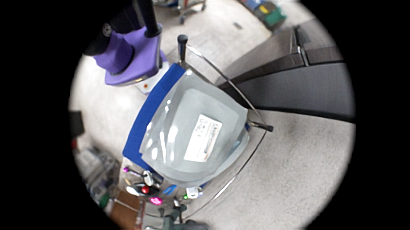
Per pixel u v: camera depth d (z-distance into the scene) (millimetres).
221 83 671
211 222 206
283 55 177
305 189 88
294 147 208
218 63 1095
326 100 124
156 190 236
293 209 71
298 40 165
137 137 209
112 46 72
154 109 222
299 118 241
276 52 225
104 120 583
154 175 222
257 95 486
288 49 163
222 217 207
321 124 139
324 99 131
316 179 76
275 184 185
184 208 100
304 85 186
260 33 1322
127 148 193
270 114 399
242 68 464
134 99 776
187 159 173
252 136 423
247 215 160
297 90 232
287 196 121
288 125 277
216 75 1114
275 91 345
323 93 124
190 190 238
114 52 92
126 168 192
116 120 688
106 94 557
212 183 410
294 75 196
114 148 683
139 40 175
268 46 336
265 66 269
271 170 234
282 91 308
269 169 243
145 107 208
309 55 94
